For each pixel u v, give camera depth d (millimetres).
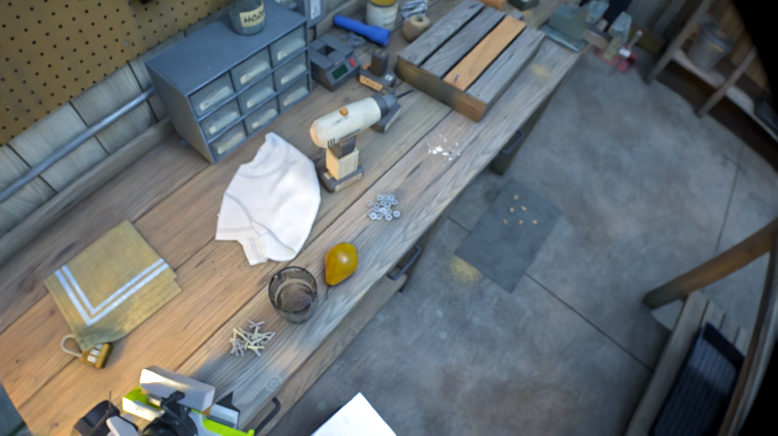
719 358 1313
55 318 706
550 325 1605
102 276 745
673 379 1285
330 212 833
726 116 2283
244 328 711
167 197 843
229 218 814
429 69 953
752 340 852
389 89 880
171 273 752
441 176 885
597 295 1672
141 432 467
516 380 1496
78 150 789
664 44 2598
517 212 1864
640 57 2511
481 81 938
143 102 846
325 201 846
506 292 1672
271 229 786
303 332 710
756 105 1972
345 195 854
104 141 828
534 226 1829
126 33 689
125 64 728
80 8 594
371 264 778
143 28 709
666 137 2151
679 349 1339
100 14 628
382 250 793
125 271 752
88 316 706
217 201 839
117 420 392
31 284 736
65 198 792
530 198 1904
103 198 836
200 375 669
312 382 1290
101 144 834
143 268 757
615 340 1574
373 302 1427
